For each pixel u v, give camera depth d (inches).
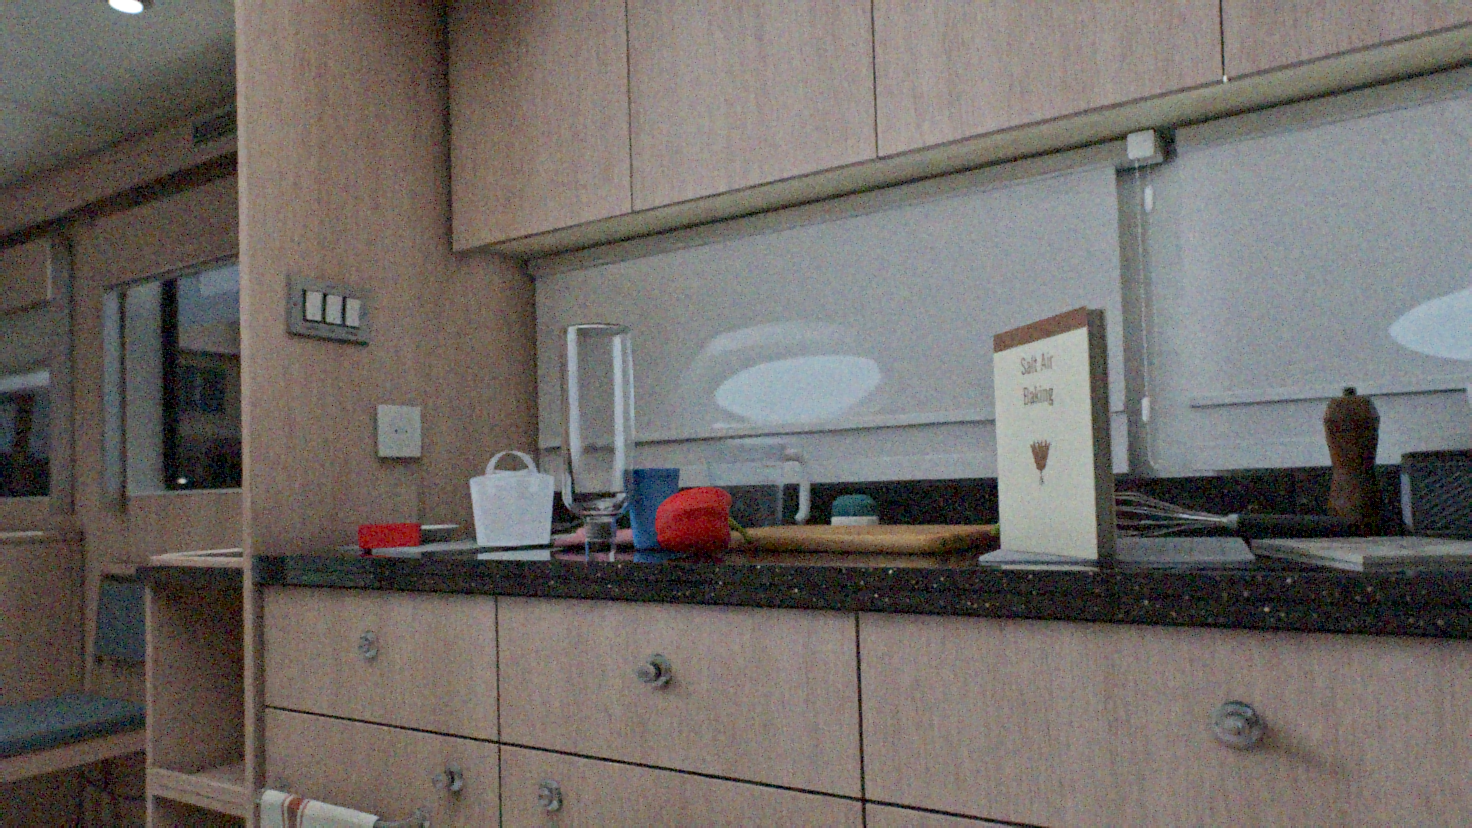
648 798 39.38
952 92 47.59
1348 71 42.96
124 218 102.96
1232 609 27.82
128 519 106.40
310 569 50.62
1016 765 31.53
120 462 106.66
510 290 71.37
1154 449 51.20
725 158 54.57
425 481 63.80
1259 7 40.61
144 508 104.66
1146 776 29.45
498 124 64.11
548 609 42.44
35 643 106.99
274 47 56.03
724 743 37.49
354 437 59.30
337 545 57.93
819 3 51.58
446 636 45.82
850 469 58.89
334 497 57.92
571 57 60.81
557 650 42.12
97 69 83.80
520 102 63.08
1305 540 36.45
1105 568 30.28
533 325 73.28
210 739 74.58
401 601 47.55
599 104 59.53
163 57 81.80
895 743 33.76
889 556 38.03
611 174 58.94
